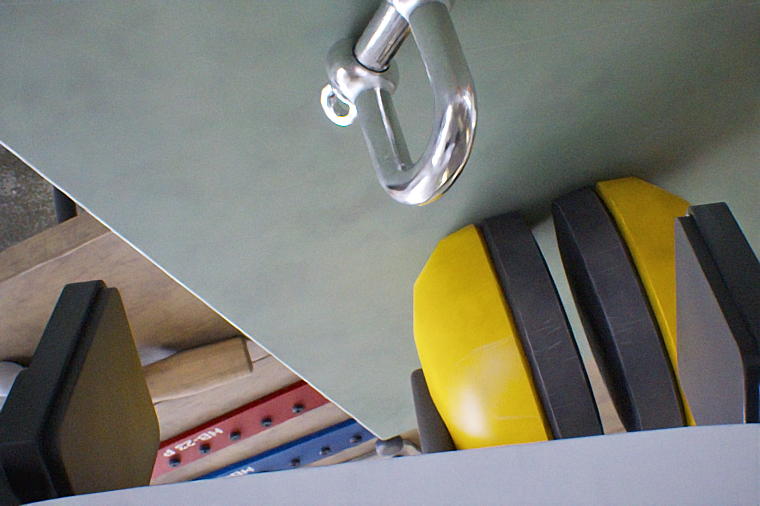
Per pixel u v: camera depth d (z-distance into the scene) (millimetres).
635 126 369
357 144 341
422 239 394
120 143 315
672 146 384
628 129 369
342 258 392
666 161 391
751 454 101
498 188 379
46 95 292
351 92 292
